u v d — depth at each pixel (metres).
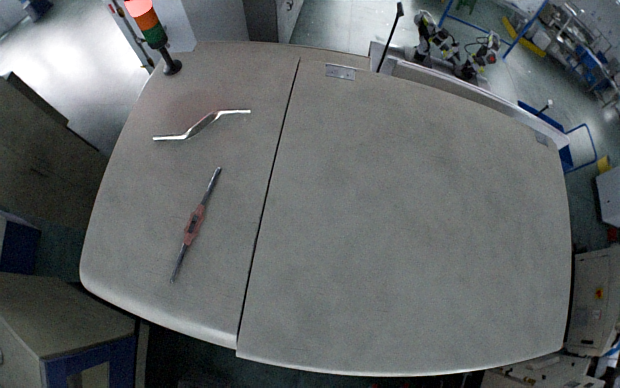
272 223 0.512
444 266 0.480
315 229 0.508
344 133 0.572
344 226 0.509
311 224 0.511
